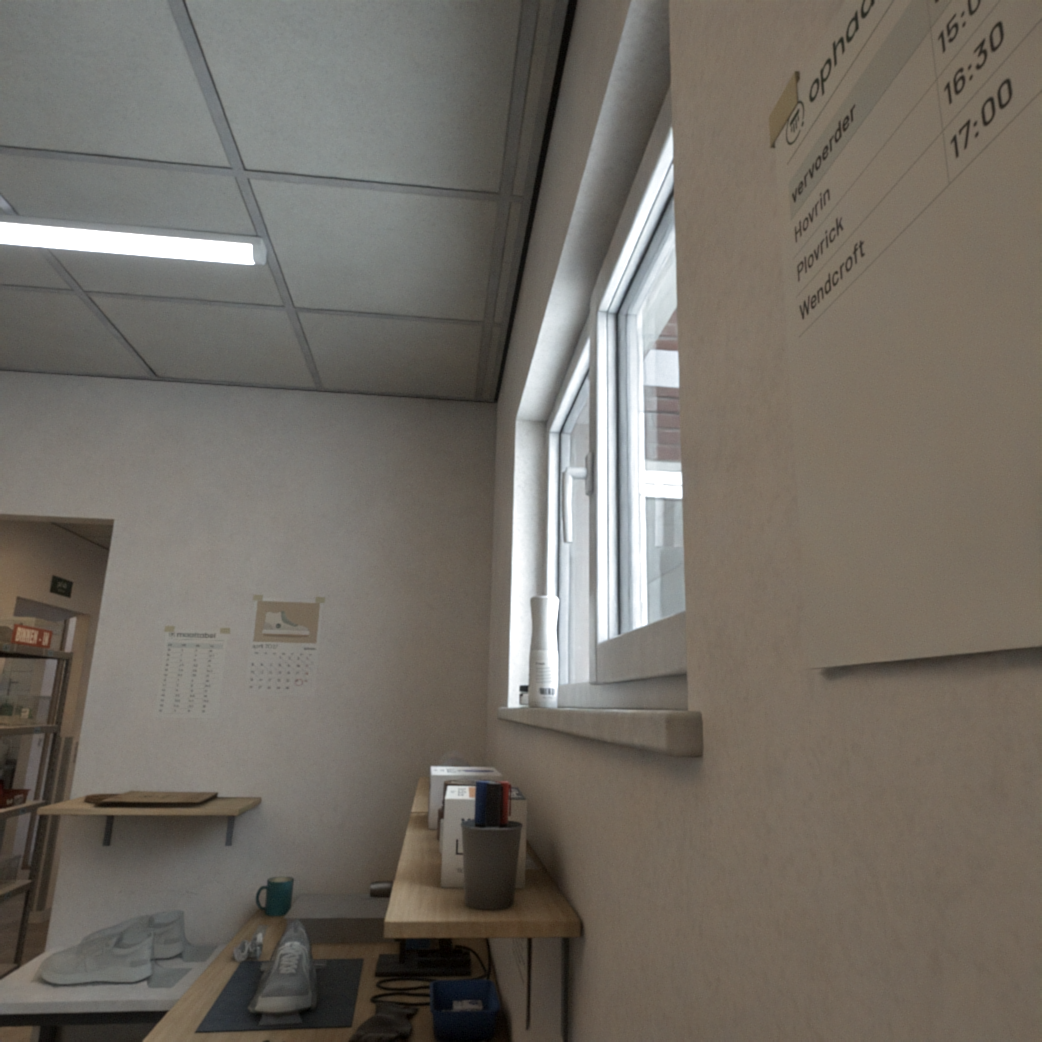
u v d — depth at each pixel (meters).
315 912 2.114
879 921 0.299
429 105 1.495
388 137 1.581
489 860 0.886
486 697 2.679
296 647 2.646
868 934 0.306
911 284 0.287
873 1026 0.300
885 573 0.294
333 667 2.647
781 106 0.412
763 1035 0.395
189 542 2.695
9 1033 3.568
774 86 0.440
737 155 0.493
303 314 2.311
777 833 0.389
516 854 0.906
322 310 2.281
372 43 1.359
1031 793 0.226
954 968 0.256
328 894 2.315
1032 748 0.227
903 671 0.291
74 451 2.728
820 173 0.364
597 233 1.255
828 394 0.345
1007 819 0.235
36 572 5.015
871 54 0.324
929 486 0.270
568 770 1.001
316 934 2.052
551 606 1.410
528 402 1.953
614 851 0.731
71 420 2.753
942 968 0.262
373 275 2.089
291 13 1.306
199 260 2.041
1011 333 0.234
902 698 0.290
